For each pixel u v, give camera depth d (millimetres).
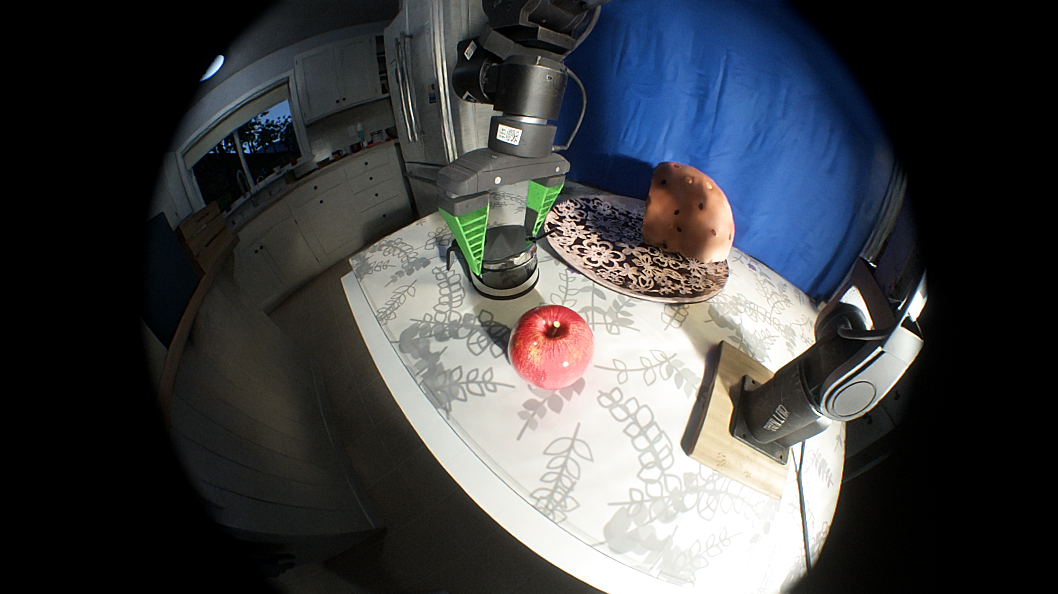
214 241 238
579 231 385
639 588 61
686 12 128
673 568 66
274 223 1004
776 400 107
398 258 355
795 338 206
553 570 404
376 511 498
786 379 104
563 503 128
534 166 191
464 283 304
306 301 1351
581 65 369
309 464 395
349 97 1087
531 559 442
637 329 245
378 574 278
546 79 120
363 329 251
